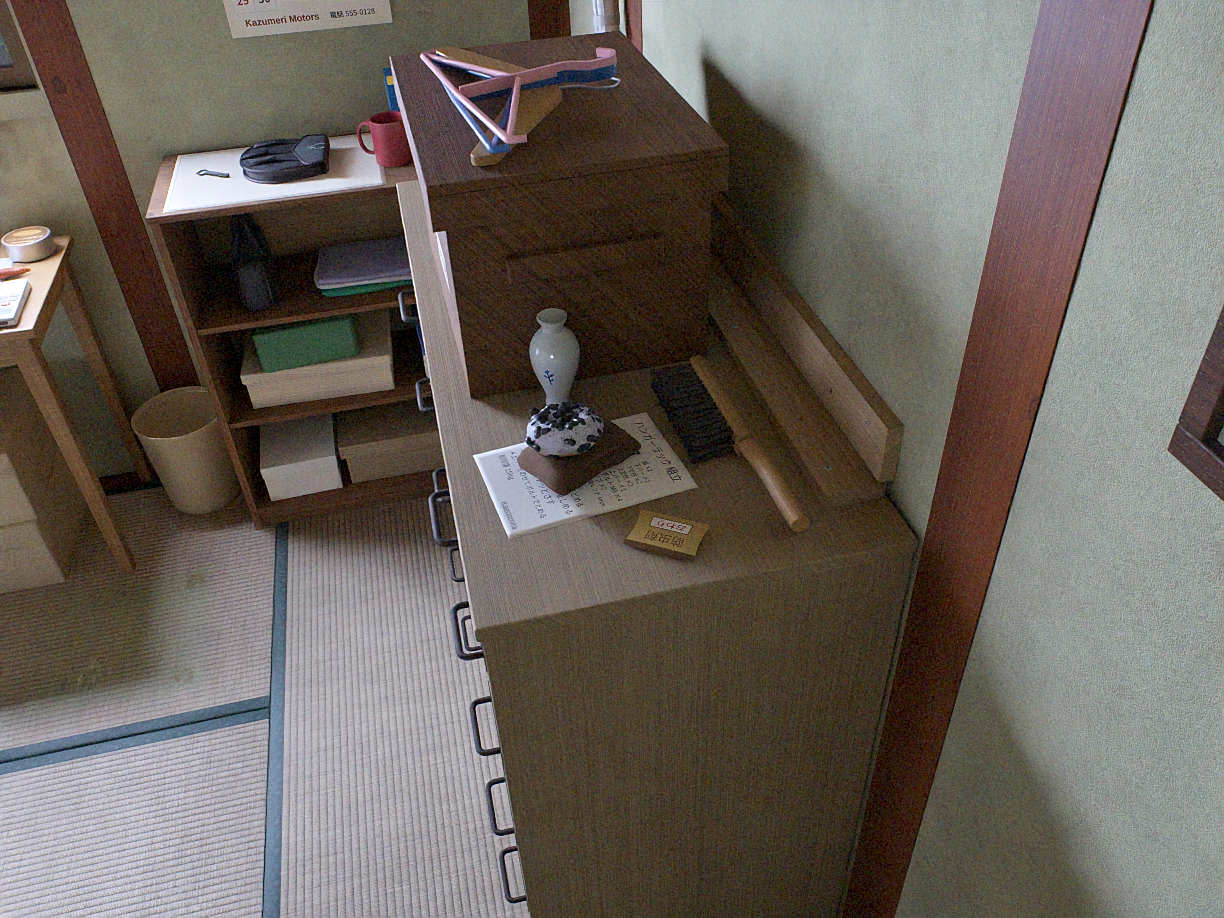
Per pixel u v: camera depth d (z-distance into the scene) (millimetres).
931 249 881
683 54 1490
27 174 2282
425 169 1062
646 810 1179
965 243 826
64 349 2552
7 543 2367
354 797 1978
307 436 2621
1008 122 740
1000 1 725
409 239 1557
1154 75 593
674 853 1253
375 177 2178
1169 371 623
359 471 2616
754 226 1317
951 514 925
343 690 2186
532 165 1060
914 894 1177
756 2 1177
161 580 2472
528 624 933
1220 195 561
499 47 1390
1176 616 655
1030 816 884
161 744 2092
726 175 1105
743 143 1303
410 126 1163
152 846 1910
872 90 936
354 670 2229
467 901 1803
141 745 2092
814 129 1079
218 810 1966
